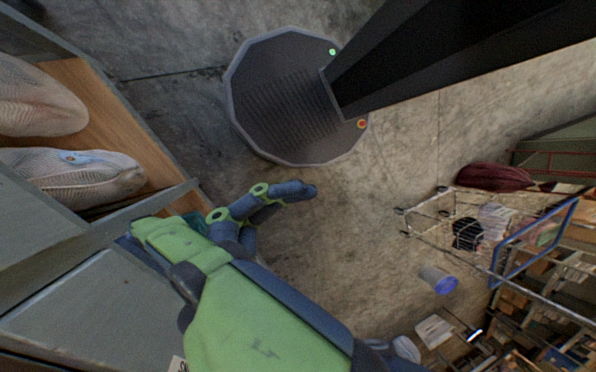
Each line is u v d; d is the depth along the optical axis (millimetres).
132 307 251
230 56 712
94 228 276
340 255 1429
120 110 563
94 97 533
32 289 184
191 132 767
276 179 986
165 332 275
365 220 1366
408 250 1750
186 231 70
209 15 647
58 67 488
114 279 249
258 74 562
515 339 3953
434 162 1373
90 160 440
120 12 575
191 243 62
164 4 600
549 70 1406
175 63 666
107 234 290
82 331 191
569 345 2587
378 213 1385
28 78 404
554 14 208
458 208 1759
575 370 2637
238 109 581
